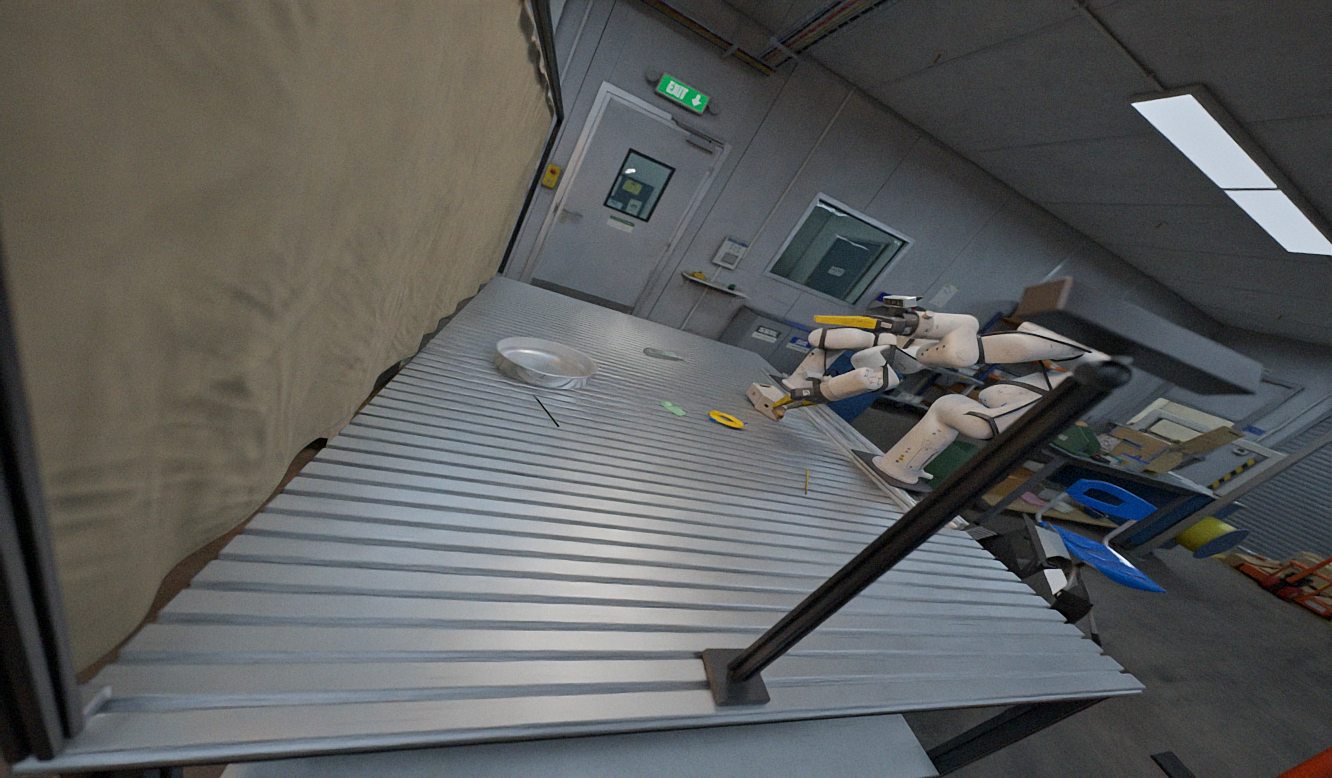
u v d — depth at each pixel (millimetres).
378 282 509
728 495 804
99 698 271
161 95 189
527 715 358
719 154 3398
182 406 289
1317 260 3235
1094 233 4400
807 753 813
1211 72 1955
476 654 392
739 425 1140
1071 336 263
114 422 226
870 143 3584
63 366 187
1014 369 5590
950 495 323
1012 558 1734
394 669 354
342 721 313
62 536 226
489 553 506
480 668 378
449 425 694
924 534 341
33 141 145
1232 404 5575
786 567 666
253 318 303
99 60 157
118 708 286
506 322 1265
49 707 227
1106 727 1454
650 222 3600
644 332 1773
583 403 946
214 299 268
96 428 216
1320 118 1972
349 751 312
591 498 664
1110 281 5020
